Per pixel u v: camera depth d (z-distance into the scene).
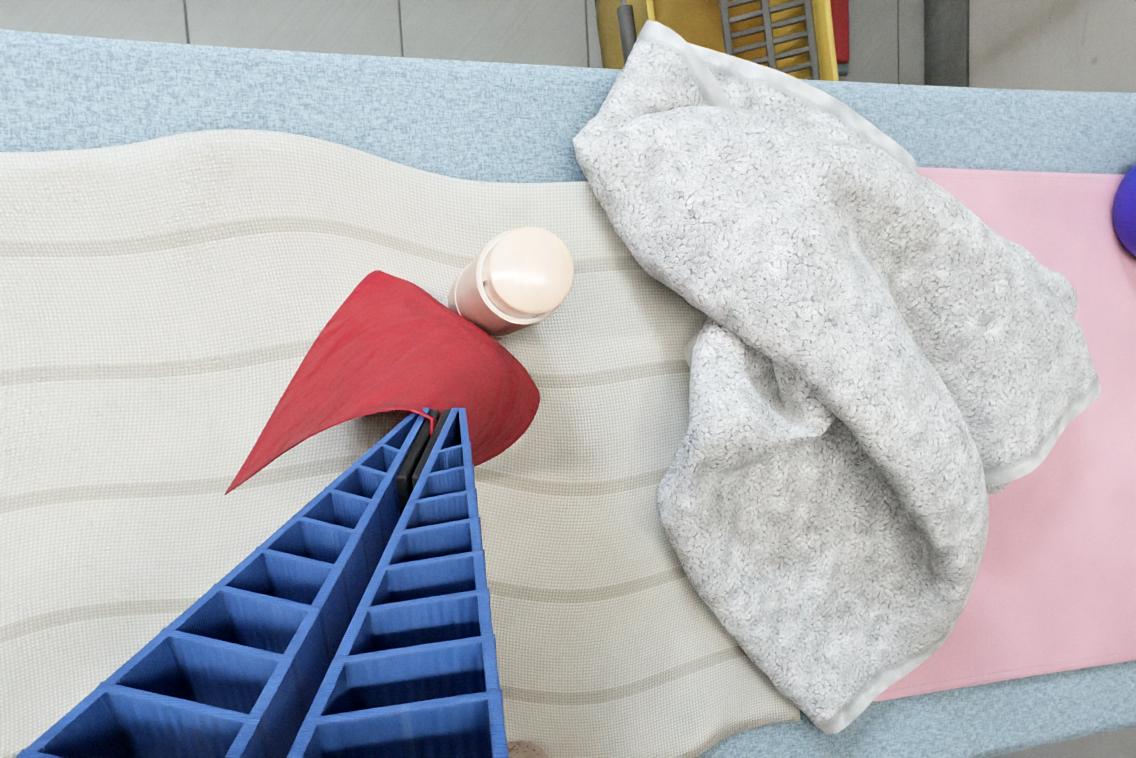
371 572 0.123
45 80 0.284
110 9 1.047
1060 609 0.426
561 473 0.346
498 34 1.189
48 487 0.291
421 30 1.158
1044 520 0.419
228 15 1.086
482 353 0.245
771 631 0.362
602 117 0.321
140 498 0.300
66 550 0.293
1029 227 0.404
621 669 0.360
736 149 0.302
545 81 0.334
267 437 0.258
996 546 0.412
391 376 0.200
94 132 0.289
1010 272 0.337
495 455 0.325
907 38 1.387
